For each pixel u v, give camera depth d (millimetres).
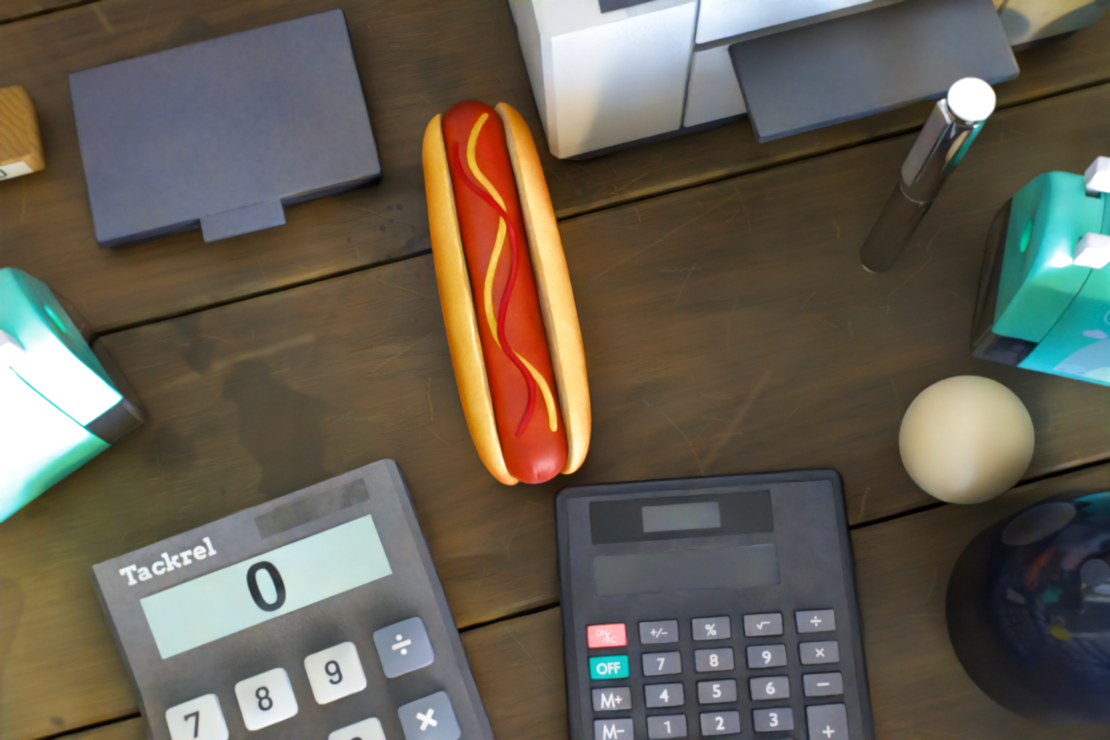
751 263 501
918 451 436
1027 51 521
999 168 508
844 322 494
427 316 500
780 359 491
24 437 442
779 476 465
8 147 505
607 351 494
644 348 494
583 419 460
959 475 429
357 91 510
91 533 483
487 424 457
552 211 485
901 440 448
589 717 445
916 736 455
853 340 492
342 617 456
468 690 449
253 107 509
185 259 509
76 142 524
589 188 512
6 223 516
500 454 456
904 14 445
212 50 517
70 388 437
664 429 486
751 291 499
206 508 484
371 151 503
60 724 465
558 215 510
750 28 437
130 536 482
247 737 447
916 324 493
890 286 497
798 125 436
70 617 475
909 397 486
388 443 488
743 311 497
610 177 513
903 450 447
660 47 434
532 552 475
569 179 513
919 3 446
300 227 511
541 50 421
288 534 454
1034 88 517
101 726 466
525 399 458
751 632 449
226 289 506
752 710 446
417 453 486
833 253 501
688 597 455
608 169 513
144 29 536
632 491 465
